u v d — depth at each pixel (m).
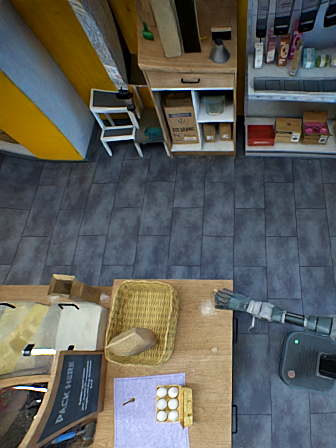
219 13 1.683
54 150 2.207
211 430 0.976
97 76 2.156
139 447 0.949
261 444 1.687
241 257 2.115
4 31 1.884
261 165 2.407
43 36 2.064
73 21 1.953
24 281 2.036
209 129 2.203
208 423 0.984
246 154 2.414
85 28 1.610
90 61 2.085
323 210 2.258
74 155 2.256
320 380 1.598
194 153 2.417
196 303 1.133
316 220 2.227
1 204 2.261
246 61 1.933
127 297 1.046
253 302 1.028
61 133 2.037
